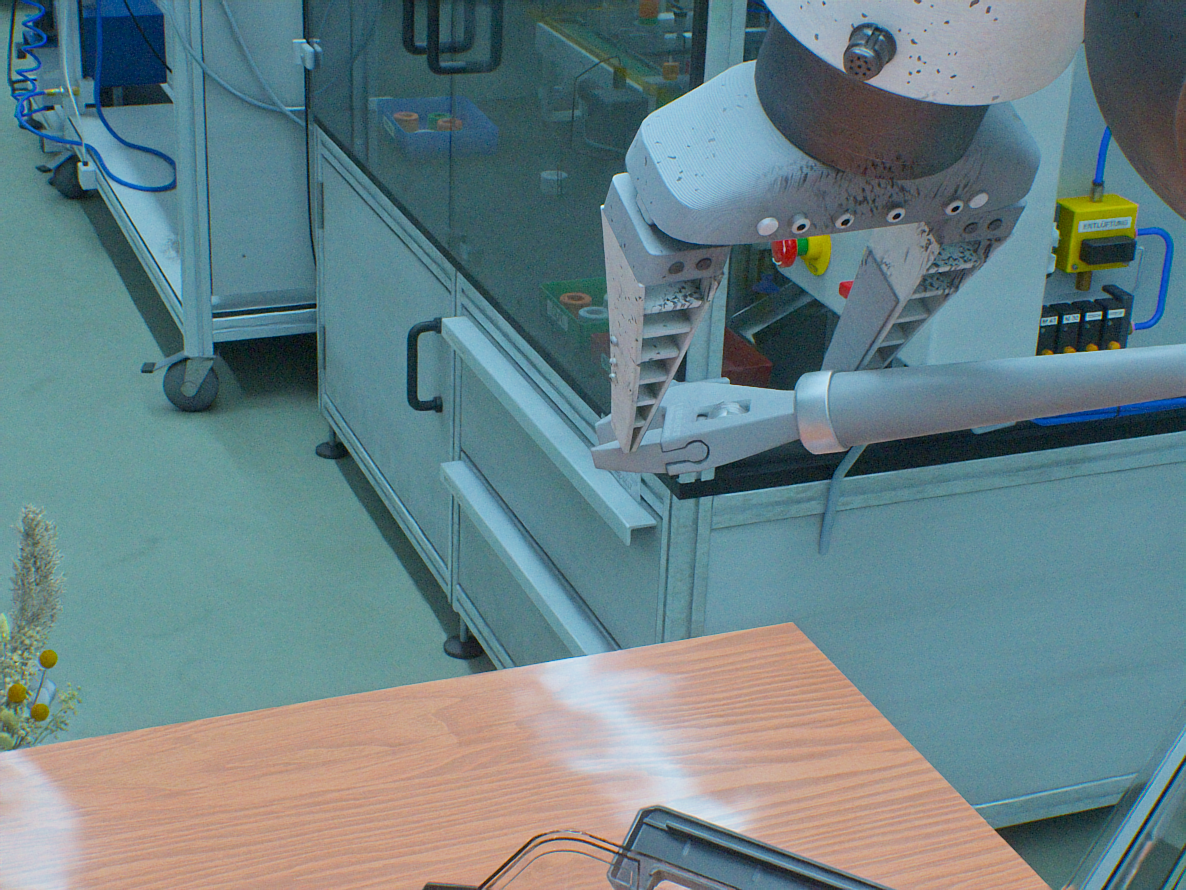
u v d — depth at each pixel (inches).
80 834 49.25
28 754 52.24
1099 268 88.42
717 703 55.71
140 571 129.47
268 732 53.57
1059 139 70.13
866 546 92.44
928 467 91.78
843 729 54.77
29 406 151.66
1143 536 98.24
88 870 48.00
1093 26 15.80
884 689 96.12
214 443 147.08
